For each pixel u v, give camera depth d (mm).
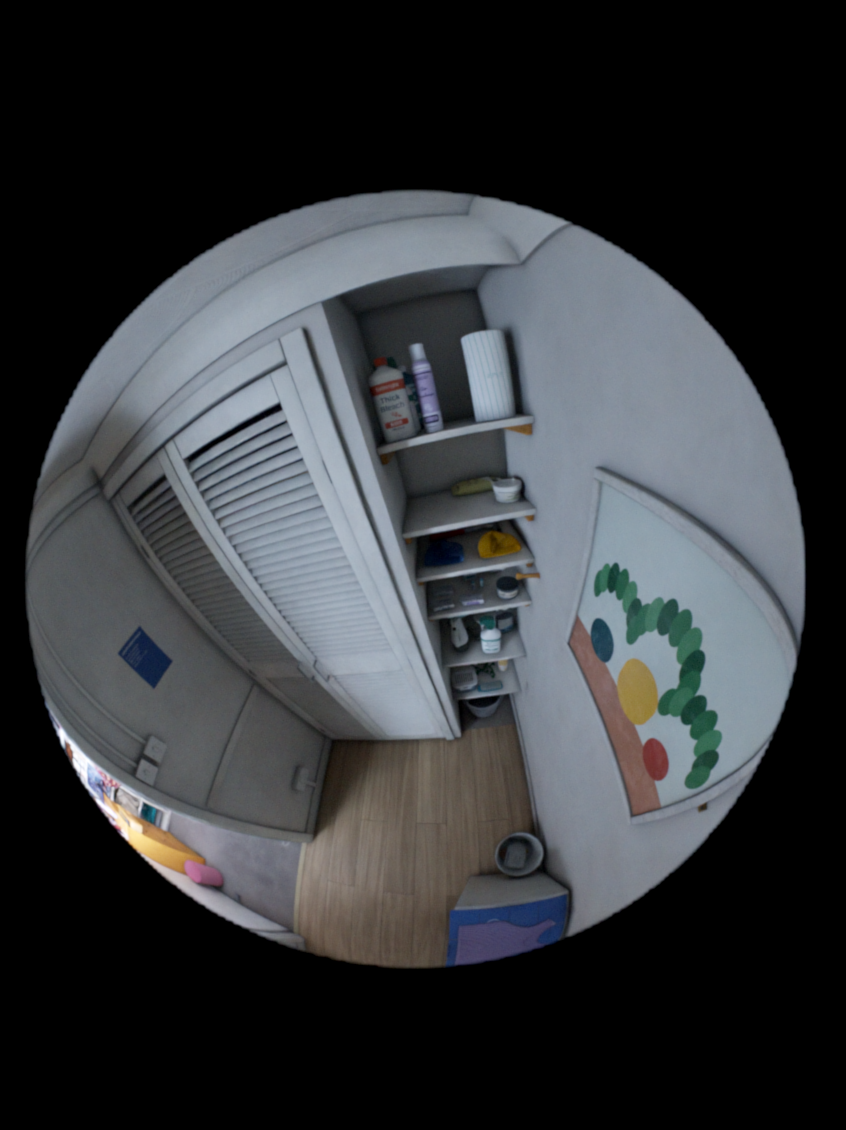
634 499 263
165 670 746
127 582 645
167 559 734
